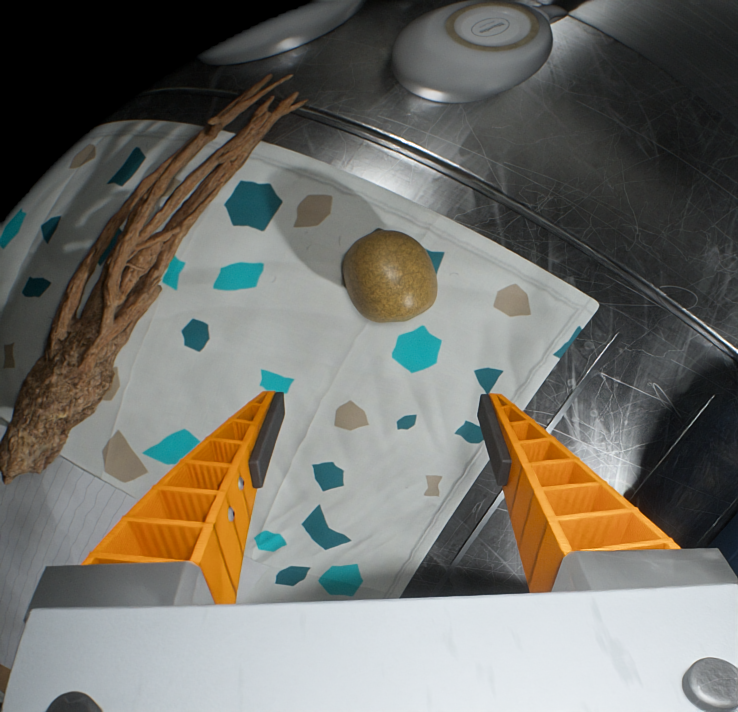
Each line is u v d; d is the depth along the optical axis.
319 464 0.278
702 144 0.208
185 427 0.232
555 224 0.222
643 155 0.206
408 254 0.187
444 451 0.304
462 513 0.338
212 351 0.214
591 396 0.315
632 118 0.189
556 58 0.154
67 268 0.143
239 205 0.171
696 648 0.051
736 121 0.196
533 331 0.274
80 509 0.225
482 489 0.332
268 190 0.172
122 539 0.063
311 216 0.190
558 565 0.080
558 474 0.103
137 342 0.191
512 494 0.105
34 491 0.203
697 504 0.410
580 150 0.196
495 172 0.193
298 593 0.328
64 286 0.149
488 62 0.120
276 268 0.200
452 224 0.218
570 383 0.305
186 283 0.185
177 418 0.227
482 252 0.234
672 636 0.052
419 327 0.250
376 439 0.282
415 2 0.102
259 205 0.175
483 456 0.316
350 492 0.297
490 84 0.137
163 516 0.075
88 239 0.140
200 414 0.231
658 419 0.344
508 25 0.106
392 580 0.351
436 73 0.125
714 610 0.056
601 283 0.268
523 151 0.189
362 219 0.201
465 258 0.233
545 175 0.201
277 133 0.152
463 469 0.317
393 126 0.161
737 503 0.427
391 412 0.275
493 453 0.111
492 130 0.177
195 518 0.077
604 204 0.221
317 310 0.224
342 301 0.225
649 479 0.375
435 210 0.211
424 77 0.128
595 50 0.154
